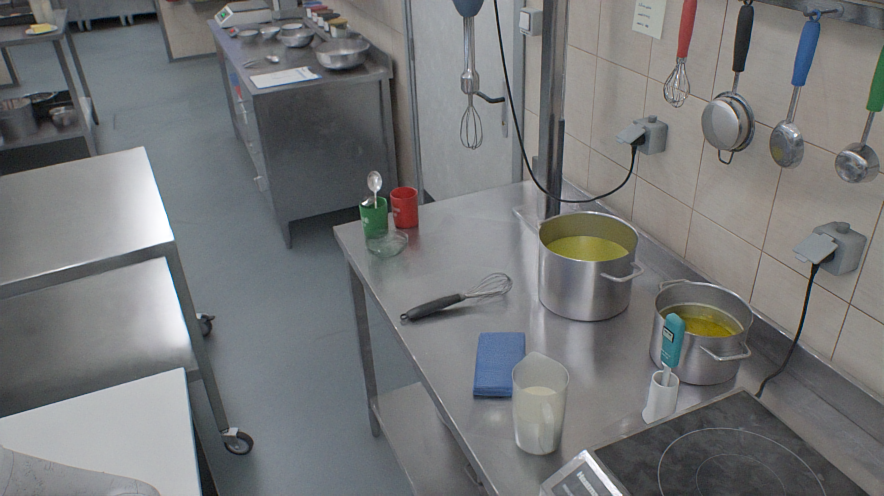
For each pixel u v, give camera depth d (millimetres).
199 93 5995
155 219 2040
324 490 2246
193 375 2178
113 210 2105
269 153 3302
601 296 1524
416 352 1499
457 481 2008
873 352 1241
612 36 1725
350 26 3847
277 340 2941
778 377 1376
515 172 2402
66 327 2394
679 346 1185
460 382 1410
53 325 2408
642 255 1755
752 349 1453
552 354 1471
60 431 1424
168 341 2298
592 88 1862
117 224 2024
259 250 3606
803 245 1217
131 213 2082
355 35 3610
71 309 2488
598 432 1274
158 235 1953
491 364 1424
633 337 1506
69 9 8135
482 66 2475
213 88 6101
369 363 2255
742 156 1420
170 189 4314
